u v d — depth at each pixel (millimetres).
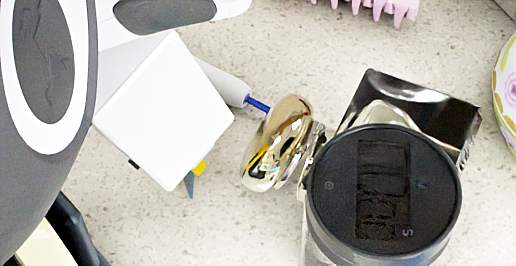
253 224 554
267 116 512
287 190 566
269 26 630
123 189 567
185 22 307
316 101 599
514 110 520
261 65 613
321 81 607
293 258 543
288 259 542
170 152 396
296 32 627
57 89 210
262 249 546
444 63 613
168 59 351
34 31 201
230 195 564
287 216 557
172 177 411
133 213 558
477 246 546
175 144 395
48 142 204
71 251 500
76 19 224
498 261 541
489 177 569
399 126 453
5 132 186
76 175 572
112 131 351
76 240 474
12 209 197
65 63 215
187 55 360
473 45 621
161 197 564
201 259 543
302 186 506
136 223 555
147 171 393
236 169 573
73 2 224
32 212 207
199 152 417
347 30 628
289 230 552
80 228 465
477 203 560
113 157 578
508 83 523
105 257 544
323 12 636
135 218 557
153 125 371
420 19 632
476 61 614
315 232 439
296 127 497
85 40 228
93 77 228
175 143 395
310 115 506
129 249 546
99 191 566
